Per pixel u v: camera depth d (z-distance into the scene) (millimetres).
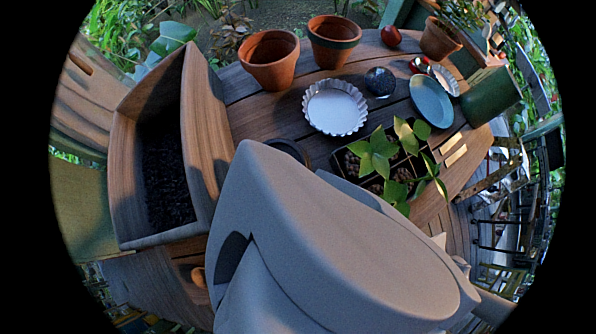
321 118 265
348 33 245
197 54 182
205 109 179
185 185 206
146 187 196
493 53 262
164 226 183
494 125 1188
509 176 981
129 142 179
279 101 275
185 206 198
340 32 254
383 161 148
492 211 890
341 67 296
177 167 214
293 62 209
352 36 239
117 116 145
